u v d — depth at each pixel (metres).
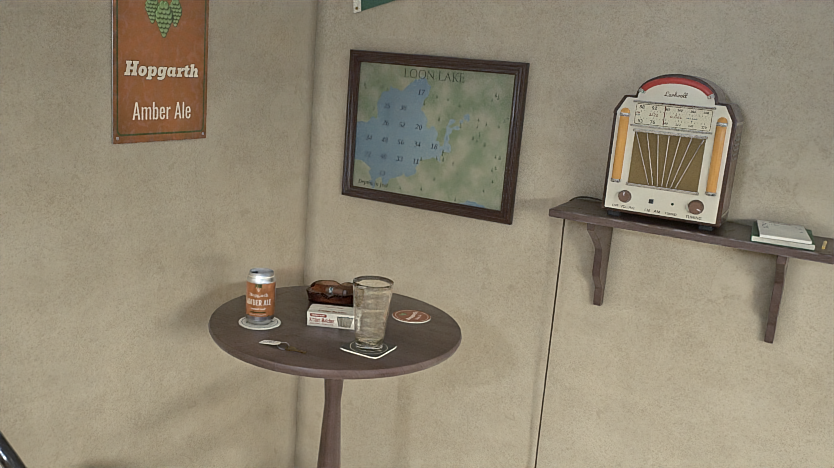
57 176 1.664
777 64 1.789
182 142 1.967
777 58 1.787
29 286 1.651
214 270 2.156
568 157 2.058
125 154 1.815
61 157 1.665
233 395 2.326
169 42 1.868
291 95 2.323
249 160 2.206
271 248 2.366
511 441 2.269
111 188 1.796
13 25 1.519
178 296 2.049
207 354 2.191
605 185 1.841
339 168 2.412
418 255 2.324
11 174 1.570
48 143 1.632
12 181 1.574
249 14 2.102
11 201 1.580
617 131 1.803
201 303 2.132
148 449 2.049
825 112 1.758
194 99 1.972
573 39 2.005
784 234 1.676
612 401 2.103
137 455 2.017
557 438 2.197
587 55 1.994
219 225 2.142
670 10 1.882
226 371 2.278
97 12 1.682
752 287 1.889
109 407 1.905
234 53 2.077
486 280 2.229
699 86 1.694
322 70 2.387
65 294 1.735
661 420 2.046
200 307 2.132
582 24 1.988
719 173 1.710
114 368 1.898
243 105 2.144
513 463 2.277
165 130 1.905
